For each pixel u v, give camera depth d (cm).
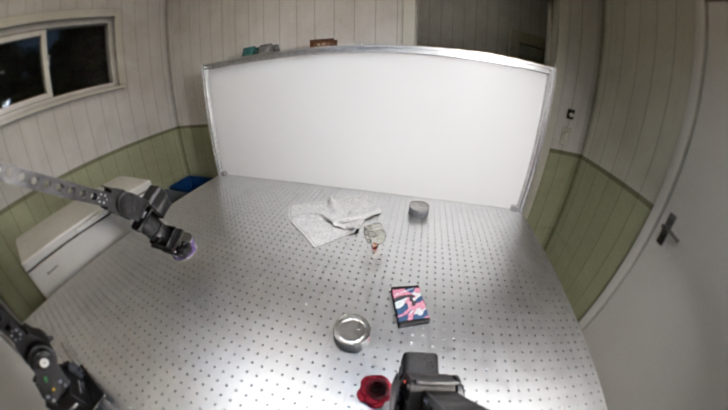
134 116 148.0
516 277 65.1
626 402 44.0
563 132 126.3
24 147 60.9
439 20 225.0
